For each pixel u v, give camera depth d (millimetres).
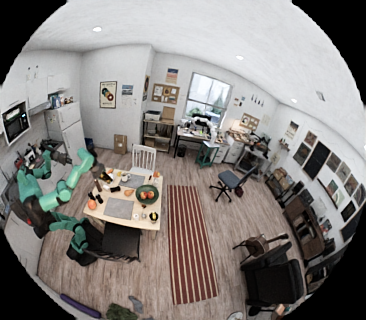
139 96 2049
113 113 2196
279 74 972
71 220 593
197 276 874
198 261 1080
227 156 3187
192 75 2413
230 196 2263
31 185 207
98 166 578
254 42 588
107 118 2244
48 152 424
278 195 2333
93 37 629
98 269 622
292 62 463
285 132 2483
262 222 1702
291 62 478
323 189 931
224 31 625
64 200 337
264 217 1814
